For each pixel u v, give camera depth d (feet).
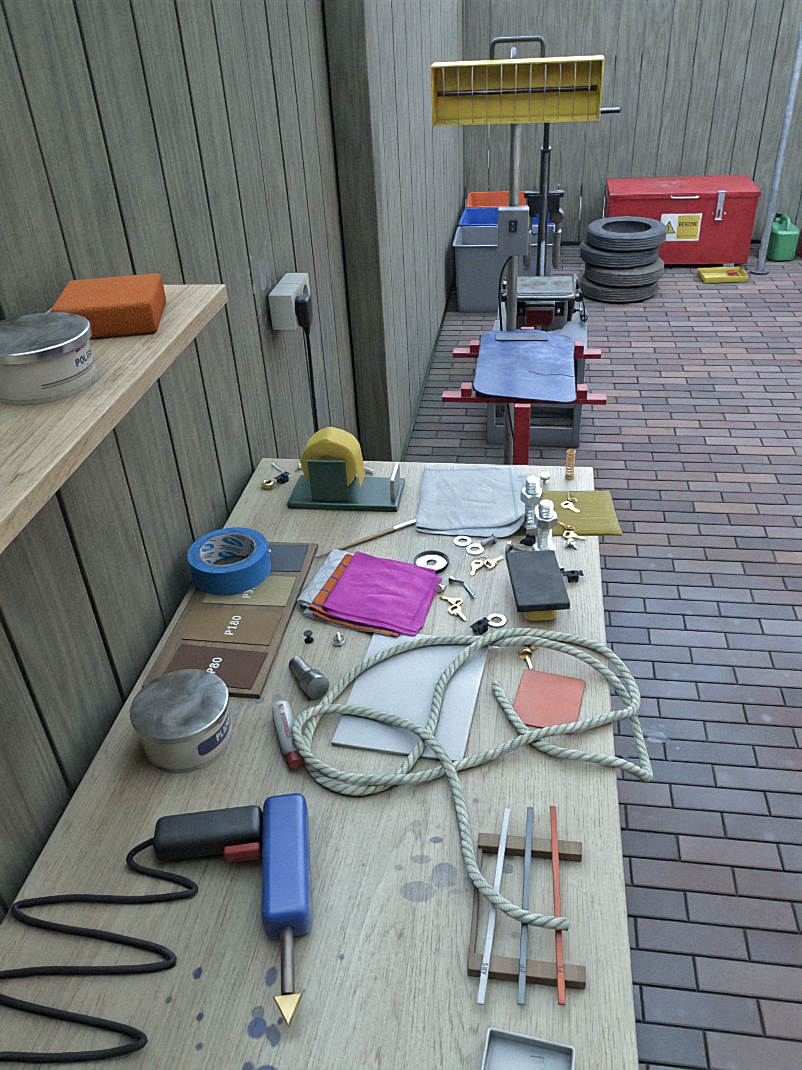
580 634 3.643
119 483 3.442
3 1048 2.363
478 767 3.083
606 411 11.863
